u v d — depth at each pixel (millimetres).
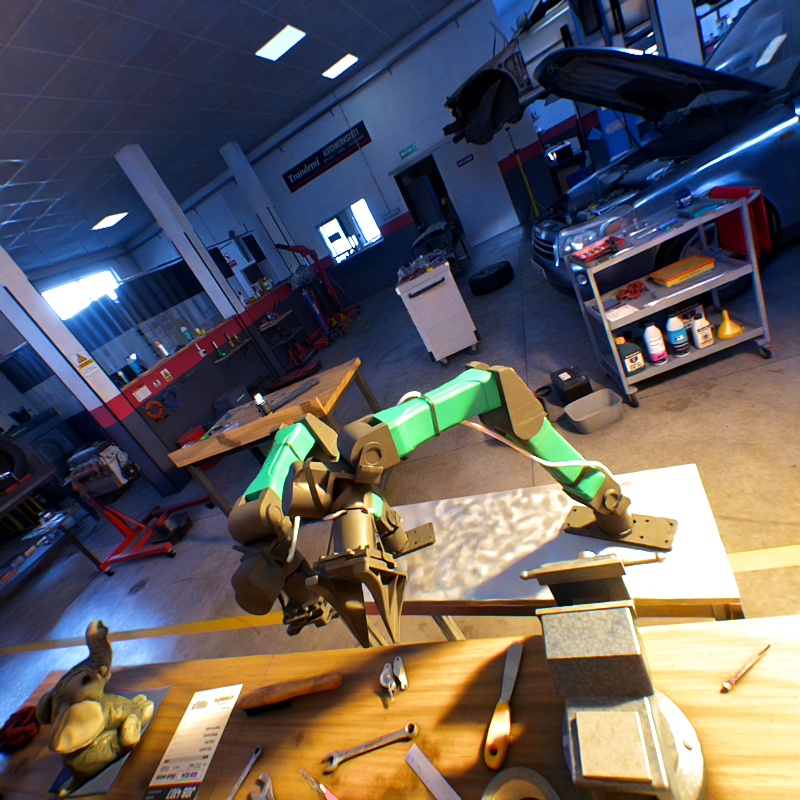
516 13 10154
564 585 682
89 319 7271
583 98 3848
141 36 4153
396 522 1051
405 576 579
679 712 582
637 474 950
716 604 683
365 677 870
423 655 849
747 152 2659
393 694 808
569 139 10554
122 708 1018
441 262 4227
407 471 3188
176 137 6847
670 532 790
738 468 1915
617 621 560
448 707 745
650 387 2668
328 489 575
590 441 2518
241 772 826
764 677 583
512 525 999
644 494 898
